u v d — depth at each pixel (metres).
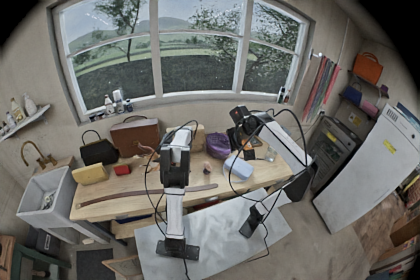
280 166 0.979
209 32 0.647
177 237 0.472
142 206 0.737
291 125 1.396
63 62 0.464
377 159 0.653
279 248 1.314
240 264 1.228
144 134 0.863
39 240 0.794
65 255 1.061
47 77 0.436
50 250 0.915
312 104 1.024
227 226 0.664
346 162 1.267
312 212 1.595
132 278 1.077
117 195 0.768
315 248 1.246
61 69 0.487
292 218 1.558
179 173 0.431
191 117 1.058
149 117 0.959
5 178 0.595
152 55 0.684
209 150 0.985
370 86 0.691
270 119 0.407
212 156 1.000
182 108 0.980
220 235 0.633
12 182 0.705
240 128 0.488
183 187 0.435
